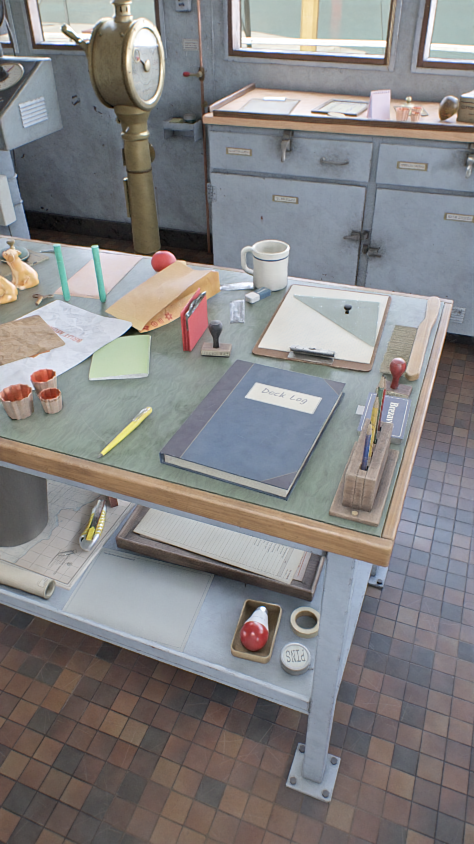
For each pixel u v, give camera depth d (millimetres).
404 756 1433
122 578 1484
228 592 1446
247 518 878
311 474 924
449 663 1613
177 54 3191
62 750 1461
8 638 1700
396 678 1584
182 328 1177
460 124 2422
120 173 3701
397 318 1293
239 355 1192
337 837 1308
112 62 2526
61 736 1486
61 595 1449
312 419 992
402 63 2733
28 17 3357
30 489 1485
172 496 911
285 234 2808
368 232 2680
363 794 1372
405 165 2455
